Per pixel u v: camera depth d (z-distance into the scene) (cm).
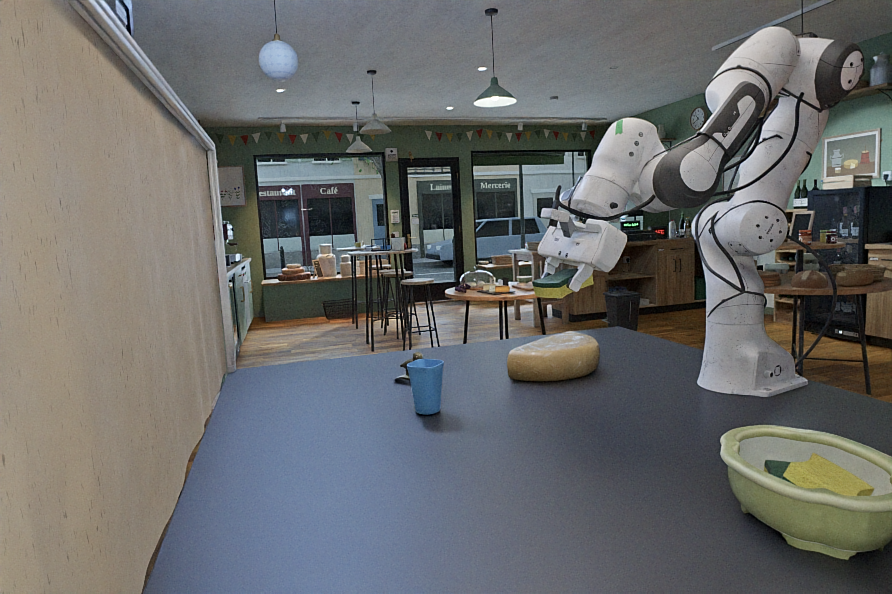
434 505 74.0
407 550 63.8
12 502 34.4
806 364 435.8
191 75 531.4
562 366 125.9
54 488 41.3
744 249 104.8
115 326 59.4
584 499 73.4
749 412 101.3
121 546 53.1
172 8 371.2
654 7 416.1
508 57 531.8
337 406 117.8
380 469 85.9
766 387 111.8
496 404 114.0
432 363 113.1
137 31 408.0
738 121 89.9
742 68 95.2
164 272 86.4
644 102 774.4
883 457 62.7
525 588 56.0
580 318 670.1
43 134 43.7
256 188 820.5
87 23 56.4
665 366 135.4
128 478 58.7
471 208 910.9
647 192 95.1
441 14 412.9
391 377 138.5
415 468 85.7
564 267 648.8
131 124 72.4
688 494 73.0
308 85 596.3
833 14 440.2
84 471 46.5
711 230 111.2
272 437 101.5
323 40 456.1
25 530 35.6
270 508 75.1
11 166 38.7
